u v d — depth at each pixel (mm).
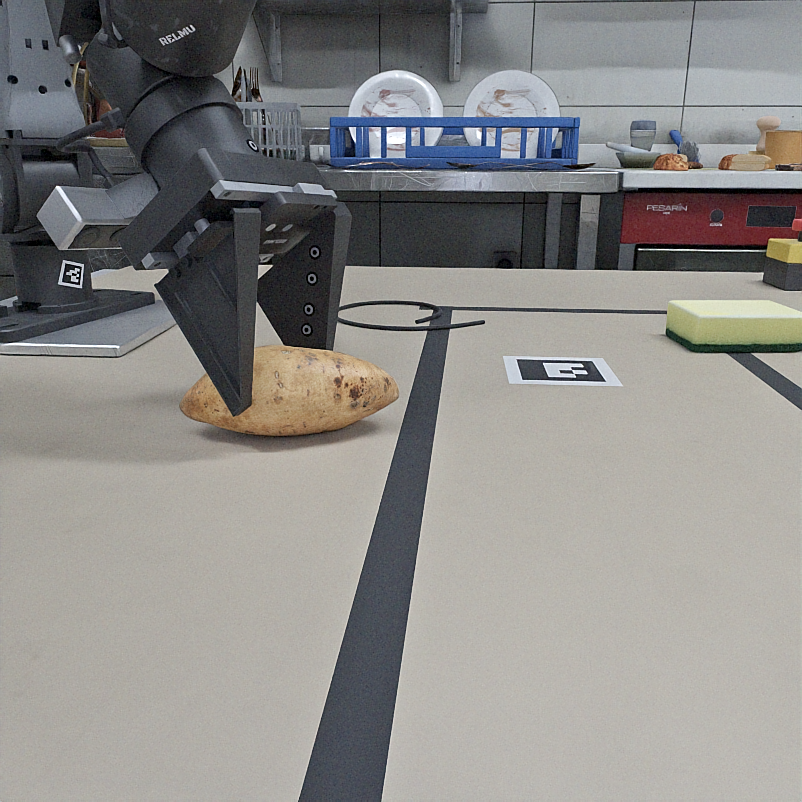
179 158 380
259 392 385
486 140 1580
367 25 1996
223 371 377
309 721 206
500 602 261
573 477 365
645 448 402
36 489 348
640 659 232
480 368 554
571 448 401
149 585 271
